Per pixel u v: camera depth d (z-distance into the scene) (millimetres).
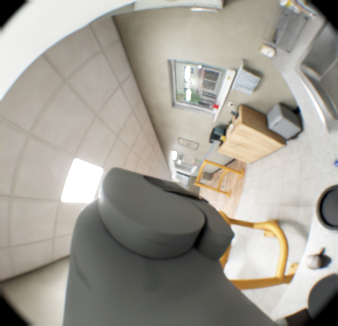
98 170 1482
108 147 1585
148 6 246
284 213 756
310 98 173
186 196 64
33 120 422
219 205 3023
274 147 1156
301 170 670
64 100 648
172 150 4279
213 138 1900
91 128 1137
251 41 450
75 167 1041
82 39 428
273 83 702
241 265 978
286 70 287
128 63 1178
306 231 373
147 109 2299
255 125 1136
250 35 401
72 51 435
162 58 1036
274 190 1080
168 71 1230
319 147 156
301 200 573
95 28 439
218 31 511
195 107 1910
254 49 508
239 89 983
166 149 4420
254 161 1863
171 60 1126
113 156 1783
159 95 1768
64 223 927
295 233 488
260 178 1519
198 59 917
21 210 369
